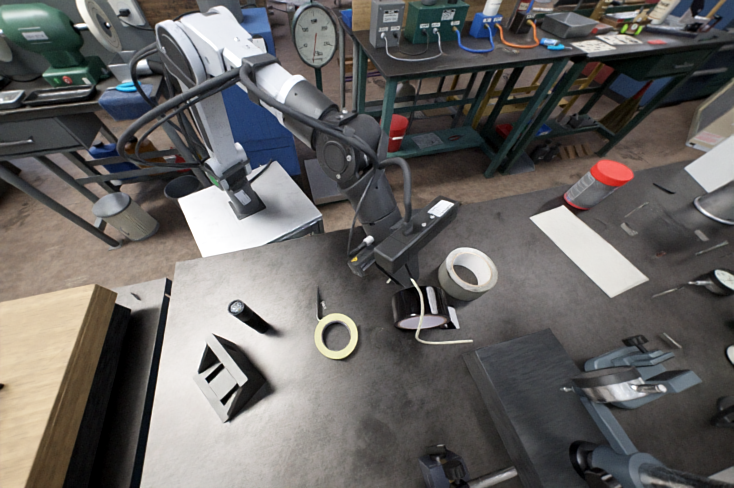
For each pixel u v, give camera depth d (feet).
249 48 0.867
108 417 1.317
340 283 1.572
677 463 1.084
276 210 2.153
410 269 1.141
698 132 6.918
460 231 1.805
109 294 1.433
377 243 1.019
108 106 2.936
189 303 1.499
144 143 5.024
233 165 1.758
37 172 6.469
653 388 0.698
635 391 0.737
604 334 1.393
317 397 1.225
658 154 6.856
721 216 1.828
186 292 1.539
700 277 1.584
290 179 2.377
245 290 1.546
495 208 1.932
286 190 2.292
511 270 1.623
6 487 0.901
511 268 1.632
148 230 5.231
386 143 0.894
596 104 8.400
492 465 1.081
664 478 0.703
